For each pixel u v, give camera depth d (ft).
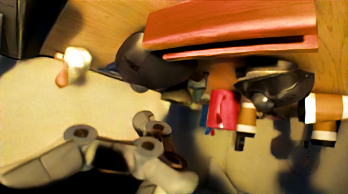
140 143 0.316
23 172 0.196
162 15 0.599
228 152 3.479
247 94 0.914
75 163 0.263
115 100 1.988
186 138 2.716
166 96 1.489
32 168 0.208
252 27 0.413
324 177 2.258
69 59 1.078
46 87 1.515
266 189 2.824
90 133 0.304
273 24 0.384
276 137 2.936
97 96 1.853
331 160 2.253
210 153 3.104
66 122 1.641
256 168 3.040
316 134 1.325
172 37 0.552
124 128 2.061
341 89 1.009
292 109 1.822
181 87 1.542
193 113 2.809
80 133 0.297
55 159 0.238
